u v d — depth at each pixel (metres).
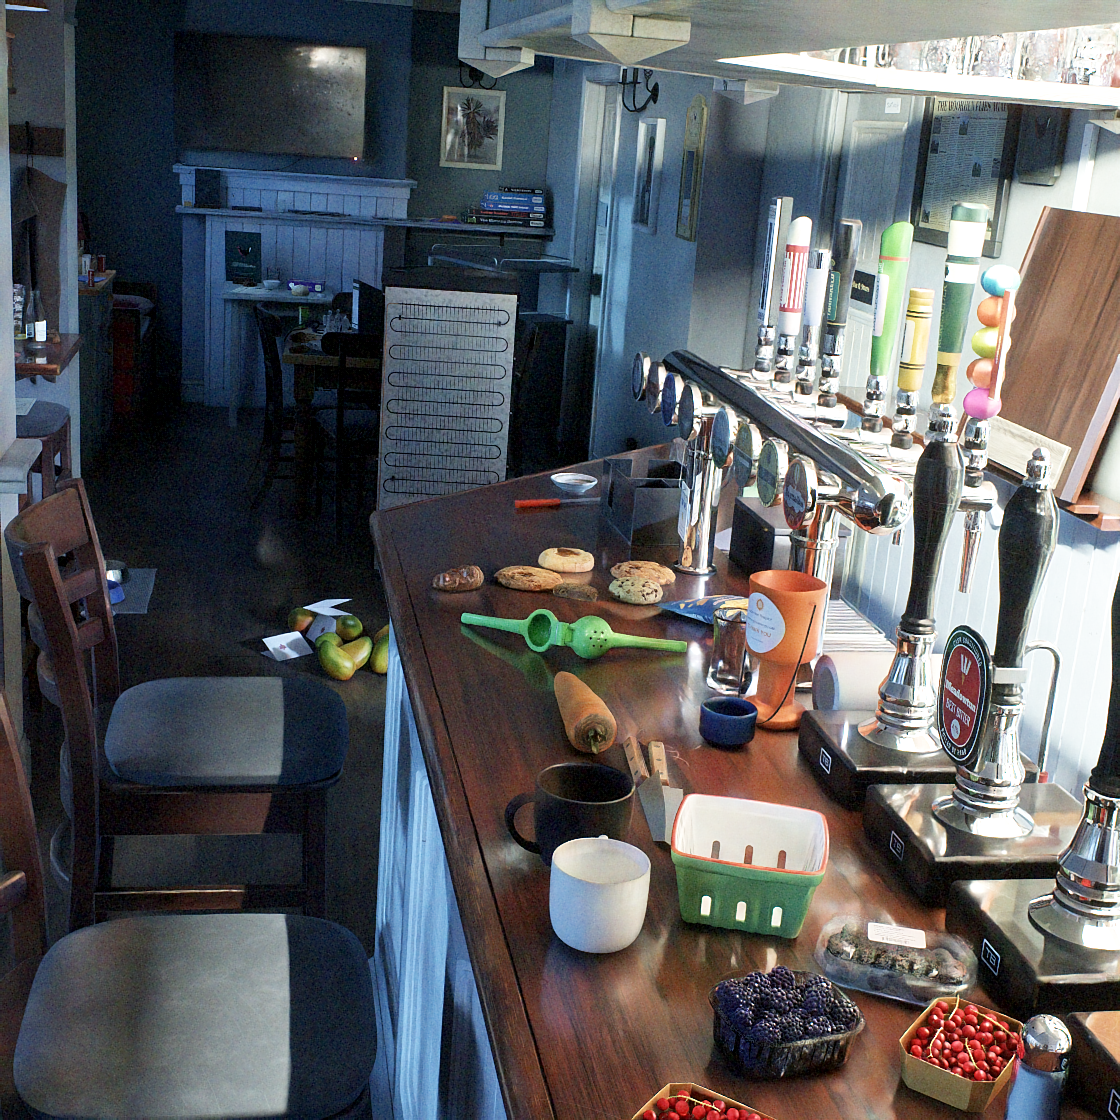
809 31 1.669
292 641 5.211
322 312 8.578
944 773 1.725
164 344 9.495
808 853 1.519
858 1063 1.252
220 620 5.473
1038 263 3.680
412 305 5.751
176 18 8.983
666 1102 1.132
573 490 3.111
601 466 3.370
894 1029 1.304
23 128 5.532
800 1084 1.218
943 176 4.425
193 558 6.181
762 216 6.054
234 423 8.667
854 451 1.939
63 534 2.604
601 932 1.363
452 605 2.340
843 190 5.316
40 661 2.493
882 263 2.144
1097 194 3.614
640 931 1.432
